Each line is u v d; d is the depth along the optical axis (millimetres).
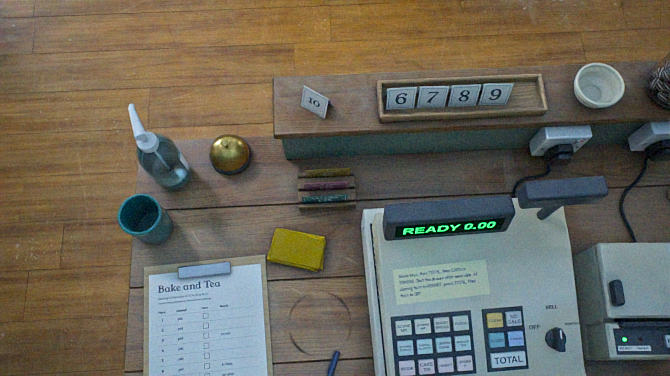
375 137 1017
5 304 1900
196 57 2218
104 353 1853
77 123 2119
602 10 2316
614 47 2260
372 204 1069
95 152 2082
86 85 2171
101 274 1937
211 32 2256
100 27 2256
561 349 828
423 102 957
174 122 2126
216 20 2274
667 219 1068
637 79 1001
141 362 971
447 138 1040
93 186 2039
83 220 1998
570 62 2235
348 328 994
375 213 954
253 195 1071
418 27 2277
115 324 1884
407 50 2242
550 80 998
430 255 858
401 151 1090
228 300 1003
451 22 2287
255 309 999
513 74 1001
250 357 973
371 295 914
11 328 1875
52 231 1983
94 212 2008
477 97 954
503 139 1060
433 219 816
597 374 975
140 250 1034
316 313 1002
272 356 977
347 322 998
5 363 1839
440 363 835
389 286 852
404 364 833
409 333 837
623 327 884
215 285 1012
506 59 2235
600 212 1070
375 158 1099
